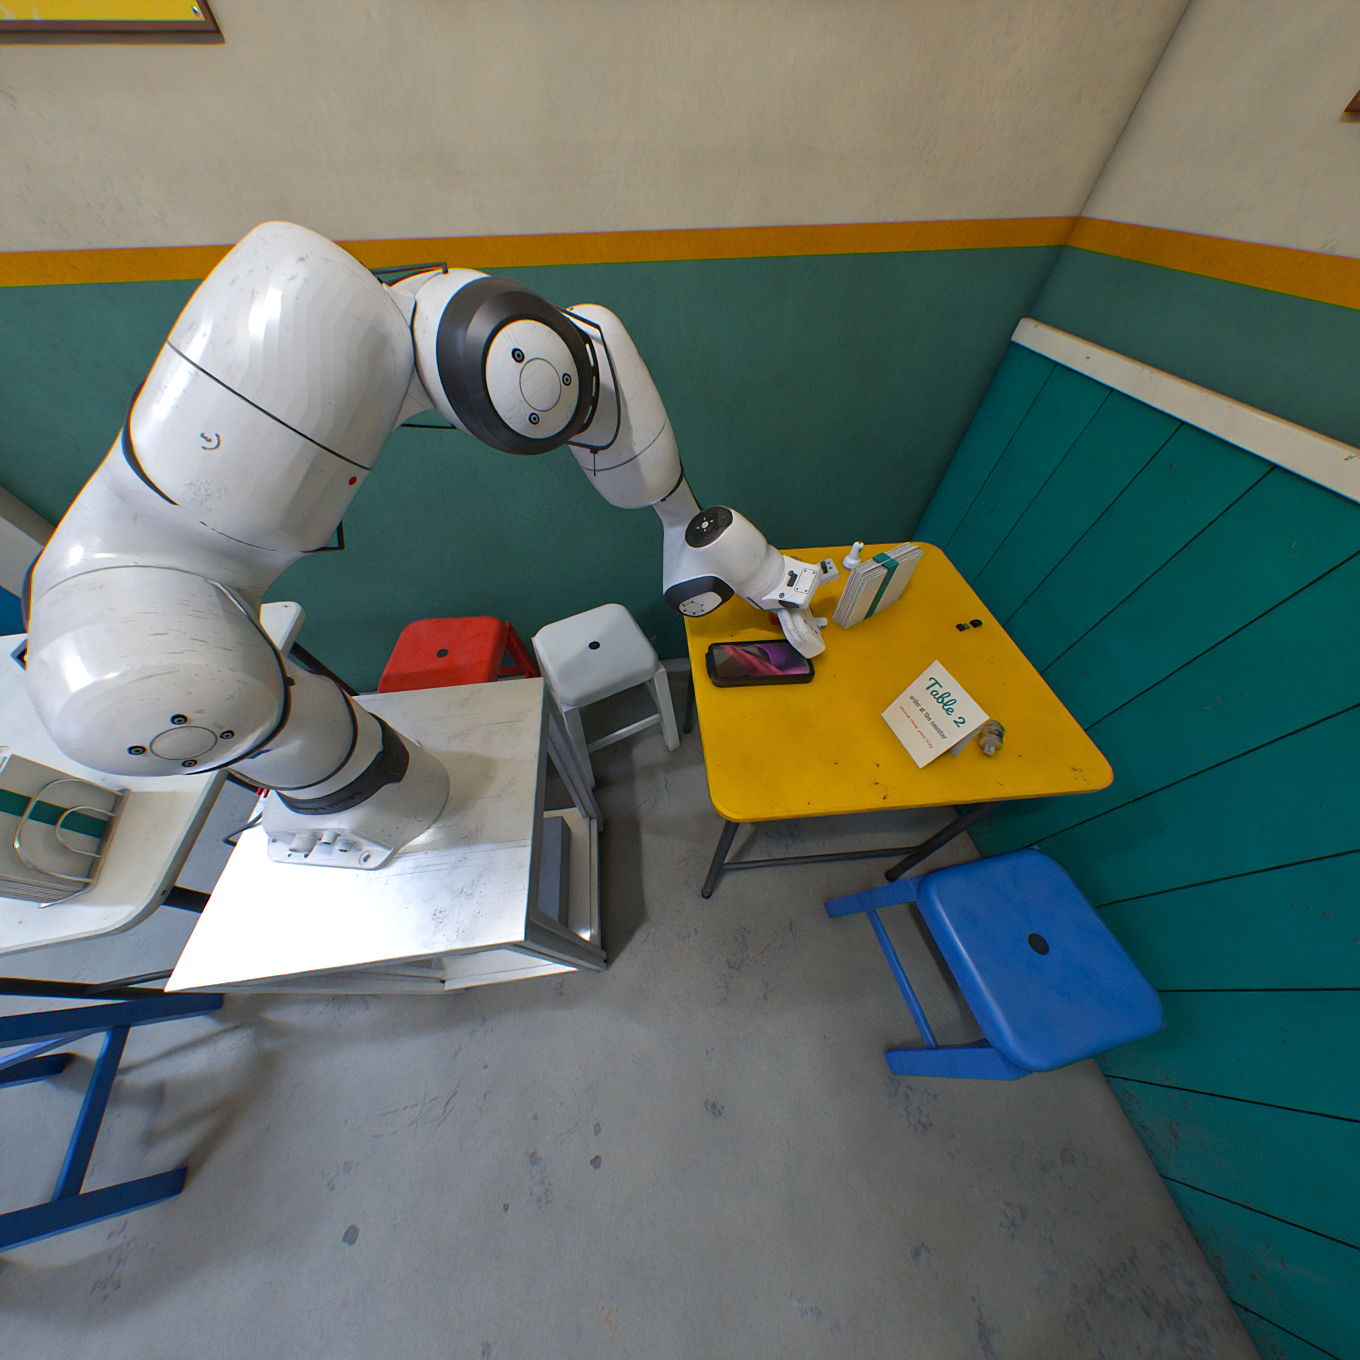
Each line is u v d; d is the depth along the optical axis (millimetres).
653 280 793
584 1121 897
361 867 518
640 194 707
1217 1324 737
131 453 244
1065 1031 636
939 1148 868
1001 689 698
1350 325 525
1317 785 585
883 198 749
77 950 1098
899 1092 919
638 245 754
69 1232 813
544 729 678
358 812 475
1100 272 778
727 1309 752
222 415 245
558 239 735
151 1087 937
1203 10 617
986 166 735
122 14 525
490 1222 815
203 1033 993
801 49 617
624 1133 886
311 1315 753
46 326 735
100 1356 729
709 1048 967
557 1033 986
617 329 363
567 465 1039
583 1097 920
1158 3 627
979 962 689
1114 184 744
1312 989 617
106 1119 907
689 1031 986
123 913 508
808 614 700
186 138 607
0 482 909
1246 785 655
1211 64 615
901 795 589
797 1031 984
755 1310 751
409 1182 847
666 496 546
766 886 1174
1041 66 658
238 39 554
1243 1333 731
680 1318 746
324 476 286
